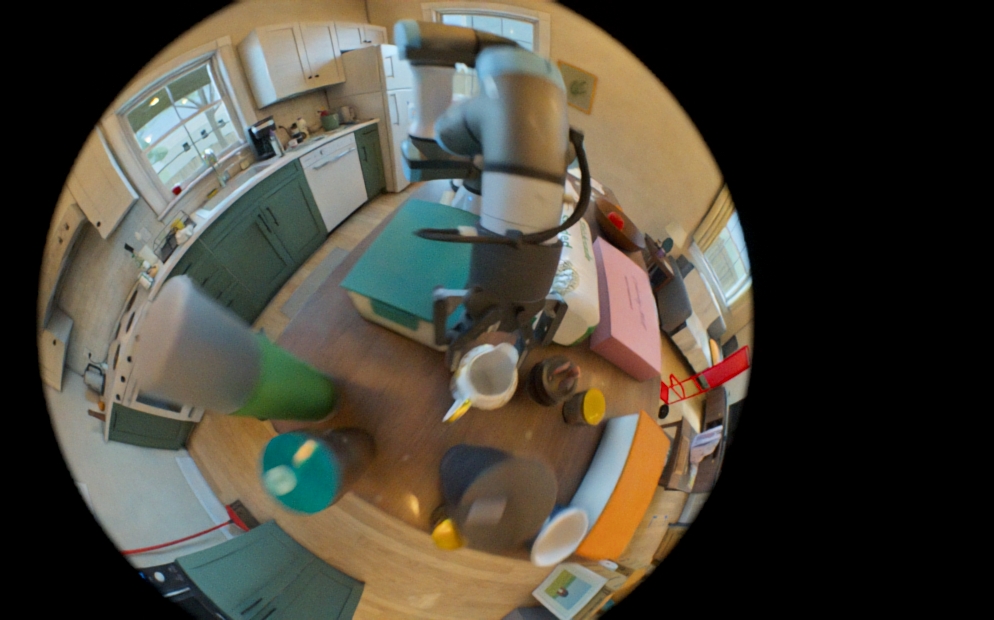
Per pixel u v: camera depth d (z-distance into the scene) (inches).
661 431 4.19
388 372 12.49
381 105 45.11
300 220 54.06
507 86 2.01
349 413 11.54
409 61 5.06
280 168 38.16
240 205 35.23
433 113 8.13
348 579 22.25
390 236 12.52
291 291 62.40
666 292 33.97
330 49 22.57
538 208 3.70
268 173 35.37
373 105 45.93
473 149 5.32
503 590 15.54
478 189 13.79
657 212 27.68
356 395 12.01
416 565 25.35
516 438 9.81
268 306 60.85
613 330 9.05
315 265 66.28
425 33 2.79
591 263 9.09
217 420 44.53
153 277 24.78
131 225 18.35
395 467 9.92
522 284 4.90
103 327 16.17
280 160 37.06
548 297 6.44
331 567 24.70
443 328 7.59
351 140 50.10
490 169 4.02
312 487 4.25
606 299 10.65
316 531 30.82
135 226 19.83
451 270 10.91
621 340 8.64
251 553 15.89
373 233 18.16
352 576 23.65
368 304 11.76
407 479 9.54
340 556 27.18
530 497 3.52
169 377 2.31
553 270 4.61
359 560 26.67
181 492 22.13
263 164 39.33
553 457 8.73
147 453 20.63
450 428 10.66
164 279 24.47
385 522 32.22
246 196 35.07
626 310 9.47
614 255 11.92
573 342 10.25
